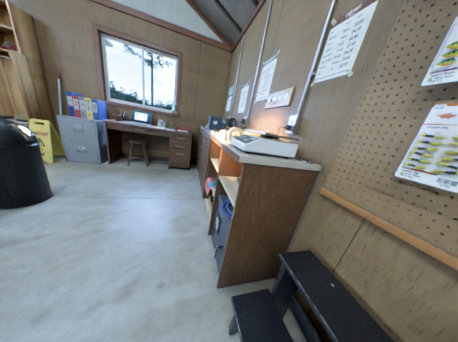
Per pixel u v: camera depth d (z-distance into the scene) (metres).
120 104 2.589
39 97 2.164
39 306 0.694
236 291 0.917
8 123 1.112
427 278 0.415
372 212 0.528
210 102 2.988
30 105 2.051
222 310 0.810
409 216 0.441
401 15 0.492
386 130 0.507
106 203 1.492
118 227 1.228
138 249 1.069
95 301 0.748
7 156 1.103
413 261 0.442
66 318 0.673
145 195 1.763
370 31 0.597
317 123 0.810
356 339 0.402
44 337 0.609
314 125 0.829
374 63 0.576
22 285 0.756
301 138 0.916
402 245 0.467
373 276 0.530
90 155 2.331
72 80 2.321
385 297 0.496
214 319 0.767
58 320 0.662
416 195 0.431
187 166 2.839
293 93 1.019
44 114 2.258
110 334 0.651
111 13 2.170
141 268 0.945
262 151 0.699
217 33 2.589
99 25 2.173
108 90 2.534
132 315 0.723
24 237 0.999
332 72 0.745
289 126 0.937
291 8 1.113
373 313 0.522
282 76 1.159
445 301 0.385
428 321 0.408
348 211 0.626
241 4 1.808
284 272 0.639
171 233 1.271
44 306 0.697
